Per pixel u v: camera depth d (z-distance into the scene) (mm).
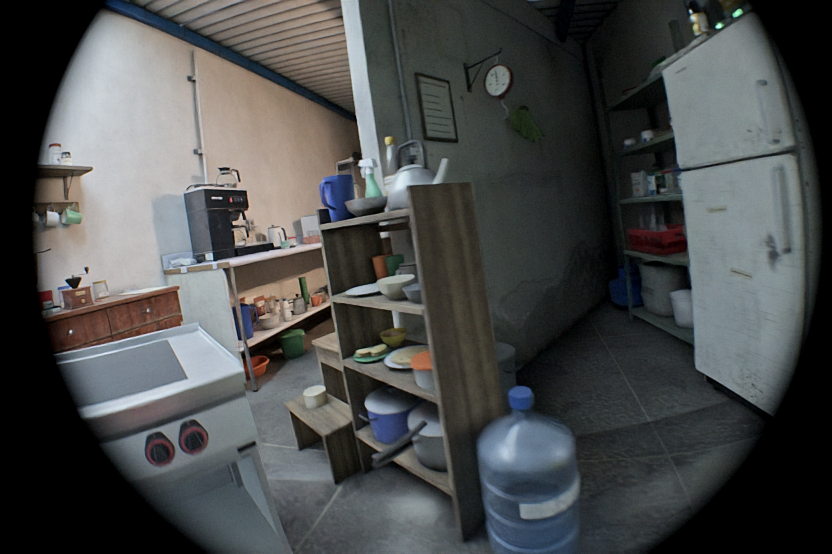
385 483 1223
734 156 1084
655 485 972
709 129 1184
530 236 2228
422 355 1038
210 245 2331
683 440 1145
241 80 3249
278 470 1349
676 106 1350
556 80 2748
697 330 1402
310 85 4184
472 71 1936
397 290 1021
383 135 1450
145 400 601
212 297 2159
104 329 1504
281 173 3716
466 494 936
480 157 1918
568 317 2528
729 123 1078
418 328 1497
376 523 1029
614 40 2712
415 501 1114
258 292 3156
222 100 2988
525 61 2401
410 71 1592
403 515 1054
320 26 2816
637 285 2621
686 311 1900
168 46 2444
